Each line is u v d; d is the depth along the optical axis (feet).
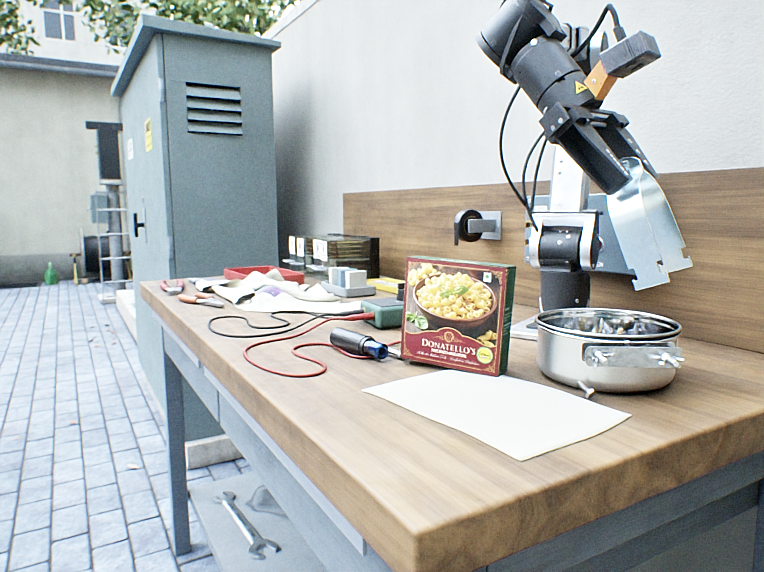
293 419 1.729
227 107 6.866
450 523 1.166
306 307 3.621
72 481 6.786
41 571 5.073
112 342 13.852
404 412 1.777
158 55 6.432
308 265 5.038
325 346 2.635
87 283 24.847
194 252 6.873
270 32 8.615
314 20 7.211
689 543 3.224
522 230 3.679
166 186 6.631
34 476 6.892
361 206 5.626
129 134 9.318
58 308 18.767
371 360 2.387
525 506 1.273
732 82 2.843
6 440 7.967
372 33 5.950
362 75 6.206
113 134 19.204
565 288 2.725
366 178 6.295
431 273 2.218
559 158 2.802
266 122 7.142
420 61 5.218
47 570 5.091
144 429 8.345
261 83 7.056
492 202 3.915
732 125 2.857
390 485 1.310
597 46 2.557
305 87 7.622
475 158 4.631
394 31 5.571
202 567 5.126
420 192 4.688
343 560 1.796
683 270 2.739
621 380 1.892
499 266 2.082
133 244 9.995
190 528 5.736
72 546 5.454
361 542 1.468
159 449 7.636
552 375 2.045
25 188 25.086
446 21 4.837
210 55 6.713
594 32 1.889
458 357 2.190
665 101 3.160
